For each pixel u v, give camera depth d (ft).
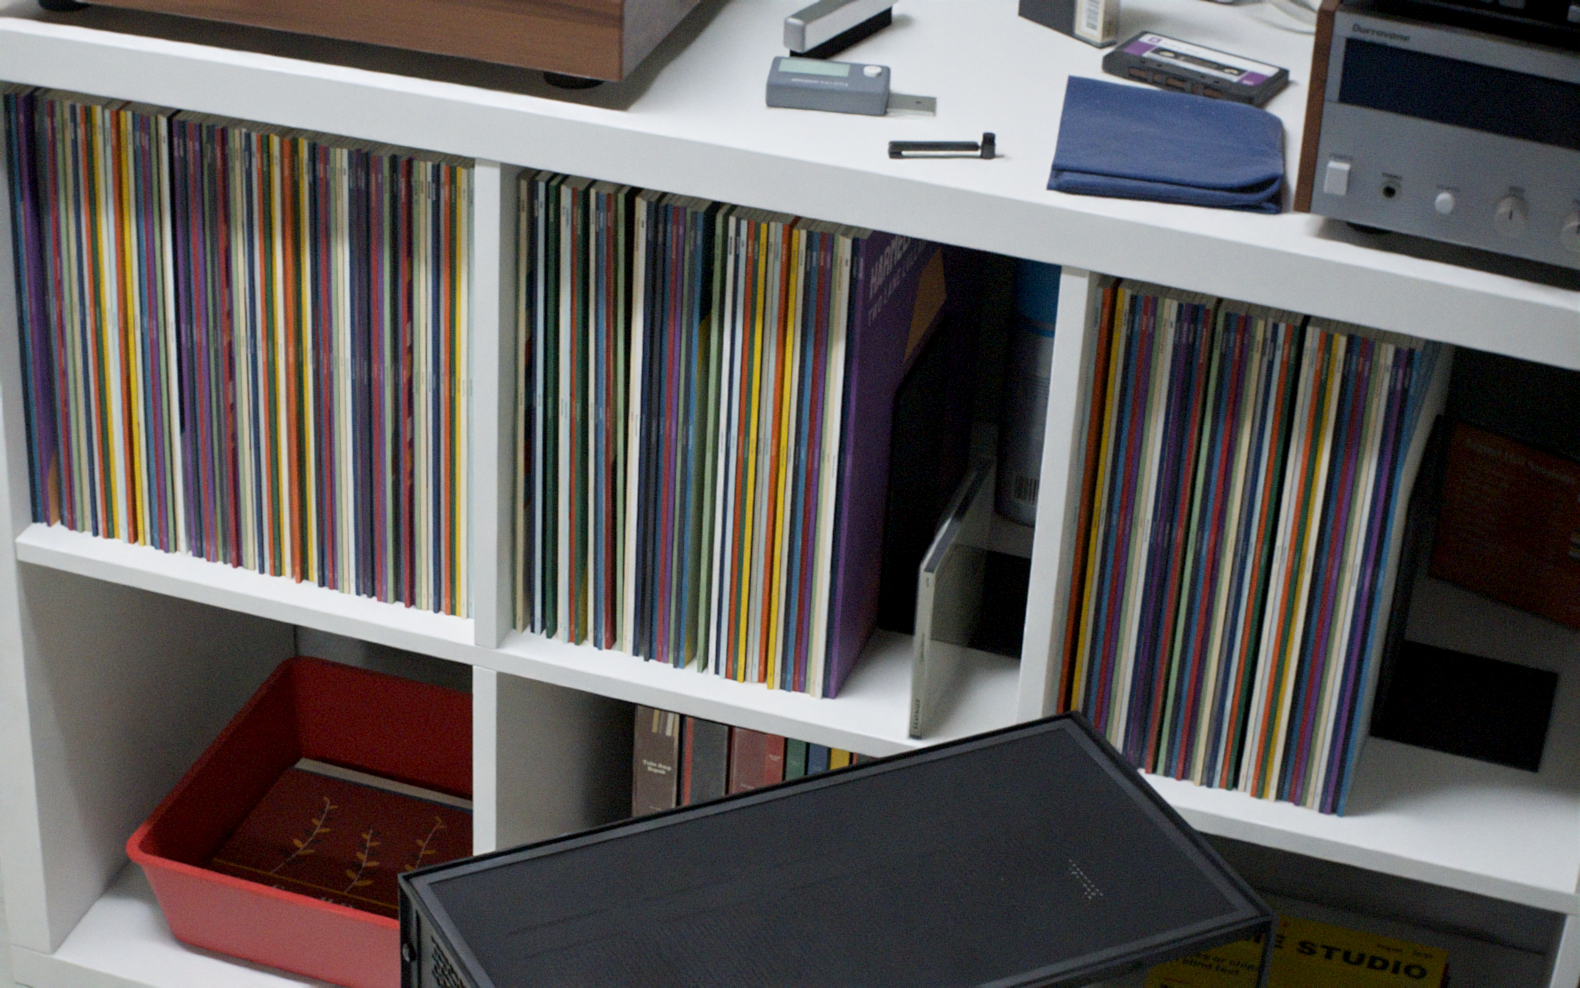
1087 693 6.299
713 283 6.232
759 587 6.469
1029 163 5.855
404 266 6.356
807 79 6.012
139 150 6.444
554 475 6.505
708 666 6.632
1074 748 5.857
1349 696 6.092
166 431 6.783
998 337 7.499
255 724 8.004
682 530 6.443
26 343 6.799
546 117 5.979
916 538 6.898
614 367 6.342
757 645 6.541
